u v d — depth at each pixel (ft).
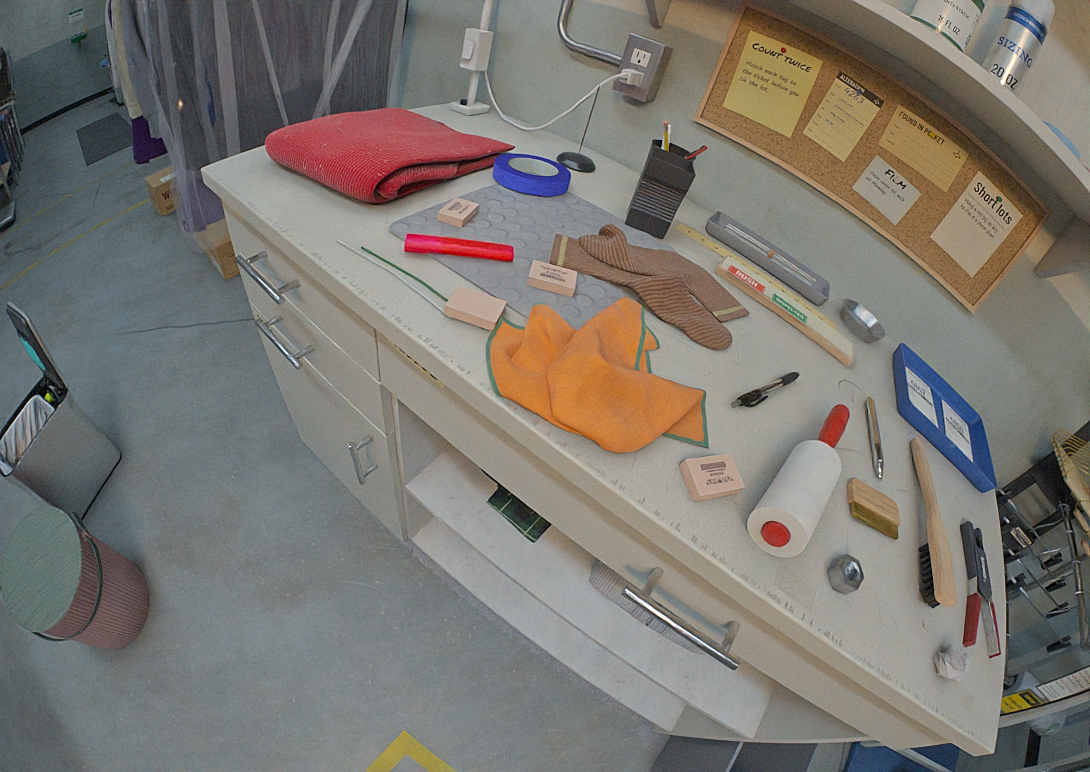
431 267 1.407
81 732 1.537
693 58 1.881
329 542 3.478
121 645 2.202
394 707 2.745
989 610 0.915
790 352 1.598
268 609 2.952
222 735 2.150
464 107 2.554
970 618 0.904
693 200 2.437
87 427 2.707
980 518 1.274
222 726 2.199
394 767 2.424
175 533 3.052
